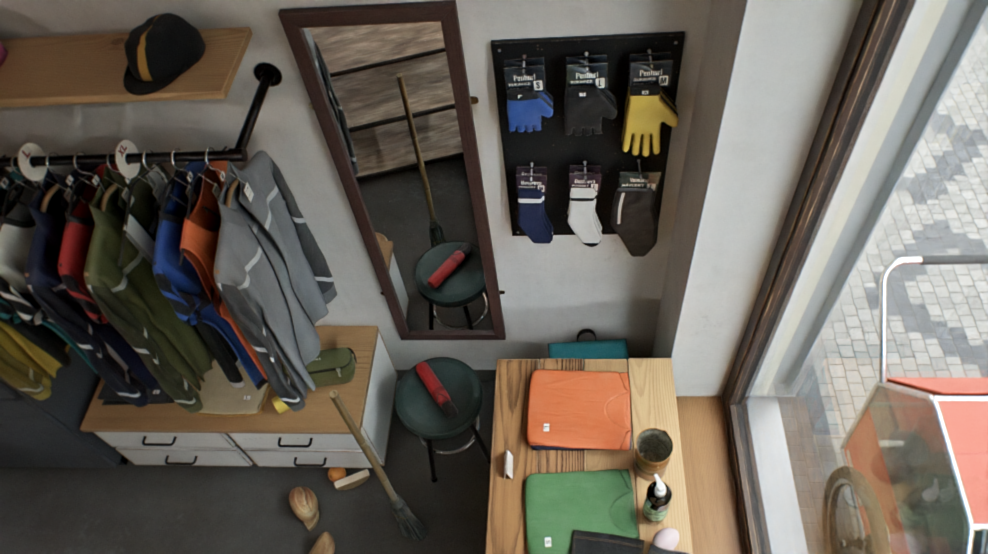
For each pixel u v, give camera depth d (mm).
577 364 2267
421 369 2599
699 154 1776
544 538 1942
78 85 1617
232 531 2824
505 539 1965
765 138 1542
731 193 1684
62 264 1723
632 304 2597
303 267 2204
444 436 2518
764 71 1403
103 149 2085
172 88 1579
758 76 1413
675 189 2105
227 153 1645
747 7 1294
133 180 1879
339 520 2813
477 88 1841
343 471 2878
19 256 1811
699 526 2241
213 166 1831
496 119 1922
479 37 1717
